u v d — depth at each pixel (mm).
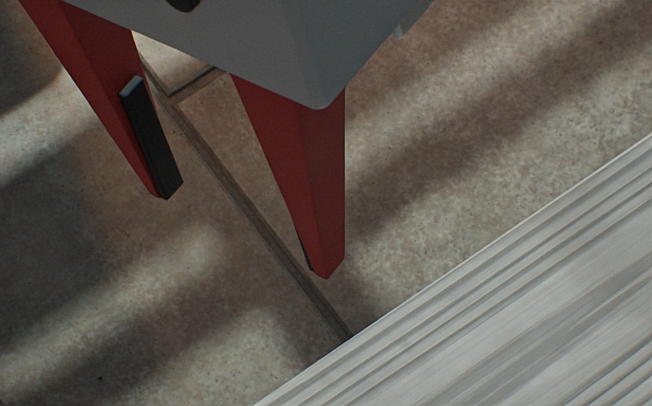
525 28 1548
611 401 524
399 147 1513
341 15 259
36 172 1521
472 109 1522
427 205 1492
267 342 1452
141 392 1443
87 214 1504
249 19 258
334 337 1451
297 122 326
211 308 1466
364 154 1513
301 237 365
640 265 539
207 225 1494
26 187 1517
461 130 1516
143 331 1462
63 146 1529
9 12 1581
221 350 1452
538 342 532
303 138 330
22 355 1461
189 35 272
